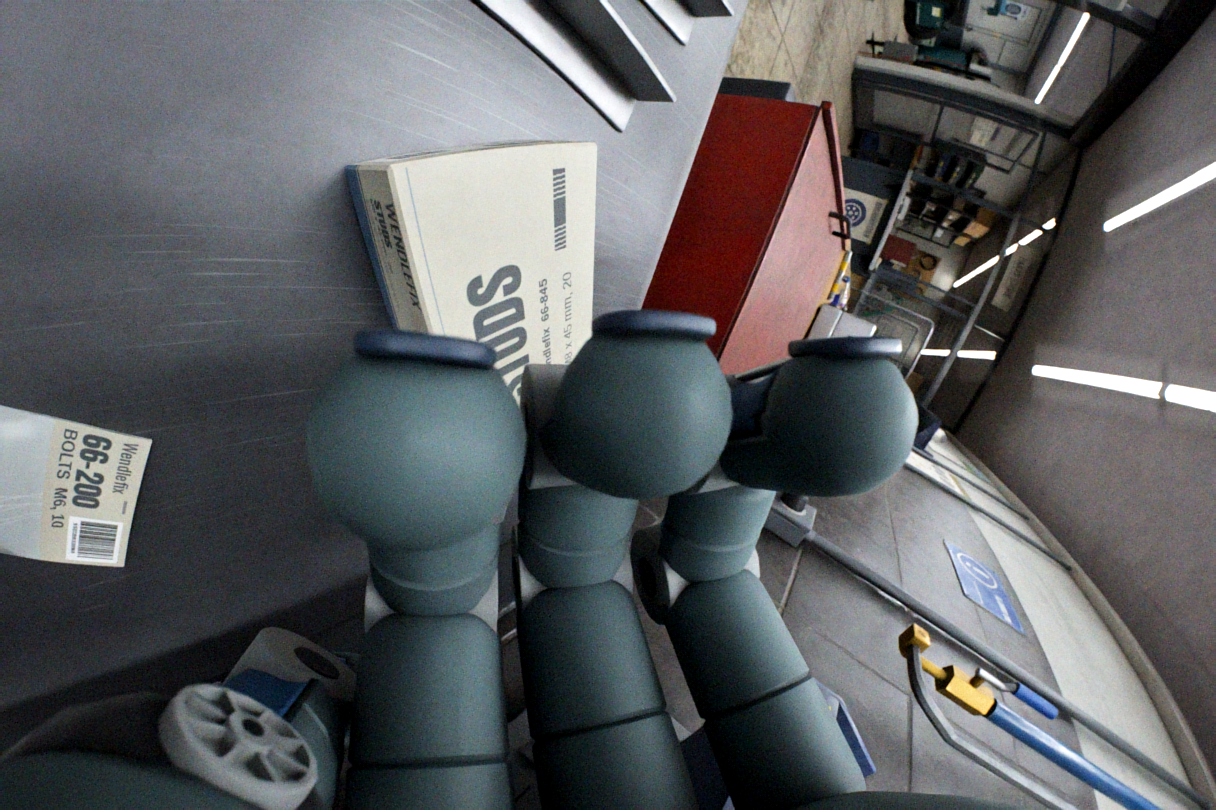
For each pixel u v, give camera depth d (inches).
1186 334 21.54
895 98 111.17
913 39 157.83
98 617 3.71
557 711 2.33
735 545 2.89
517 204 4.85
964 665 13.85
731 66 57.45
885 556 22.35
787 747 1.98
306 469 6.31
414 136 4.83
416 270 4.31
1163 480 22.28
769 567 18.22
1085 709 10.75
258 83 2.97
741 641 2.62
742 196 16.94
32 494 2.47
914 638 10.95
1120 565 25.39
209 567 5.38
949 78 83.16
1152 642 15.16
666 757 2.12
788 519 20.40
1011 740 9.42
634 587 14.74
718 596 2.92
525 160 4.54
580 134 6.99
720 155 17.12
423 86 4.45
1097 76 45.55
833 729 2.09
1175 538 17.48
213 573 5.48
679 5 6.32
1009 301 93.17
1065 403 53.96
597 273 9.88
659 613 3.35
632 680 2.50
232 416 4.83
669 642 12.67
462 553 2.34
